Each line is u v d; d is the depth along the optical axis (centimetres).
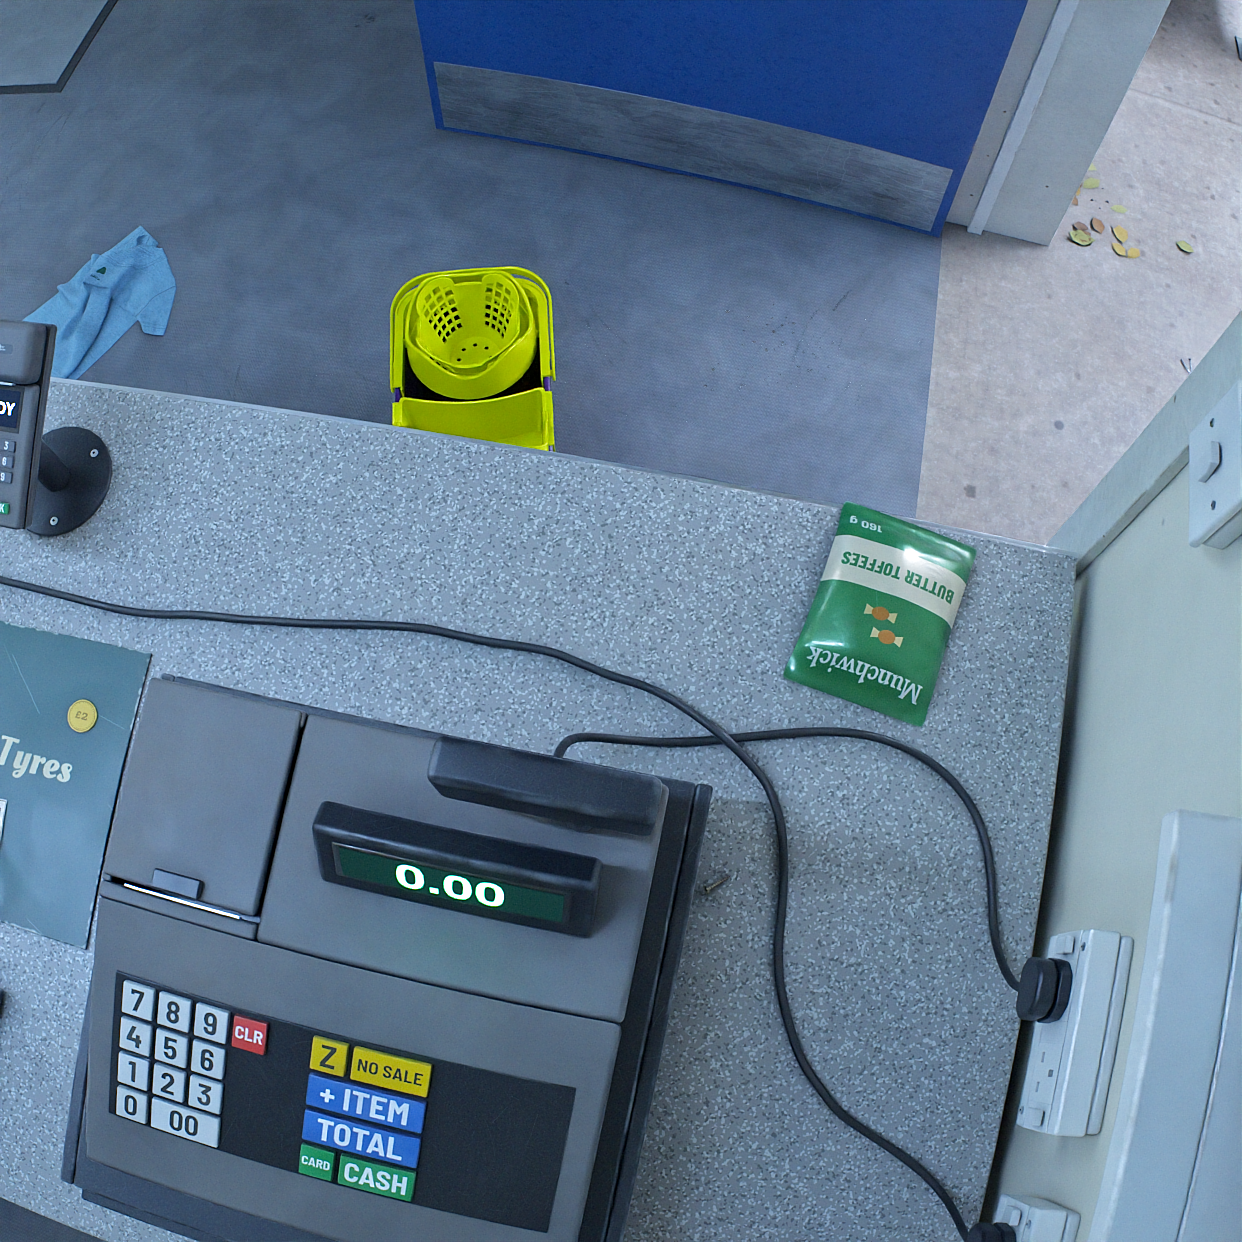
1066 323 219.6
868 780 96.9
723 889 94.1
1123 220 228.1
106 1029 73.7
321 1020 73.3
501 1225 72.5
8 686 97.0
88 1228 83.3
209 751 76.9
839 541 101.3
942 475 209.1
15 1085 86.8
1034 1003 77.9
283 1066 73.1
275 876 74.9
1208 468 72.1
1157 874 65.0
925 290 220.6
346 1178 72.3
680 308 217.8
